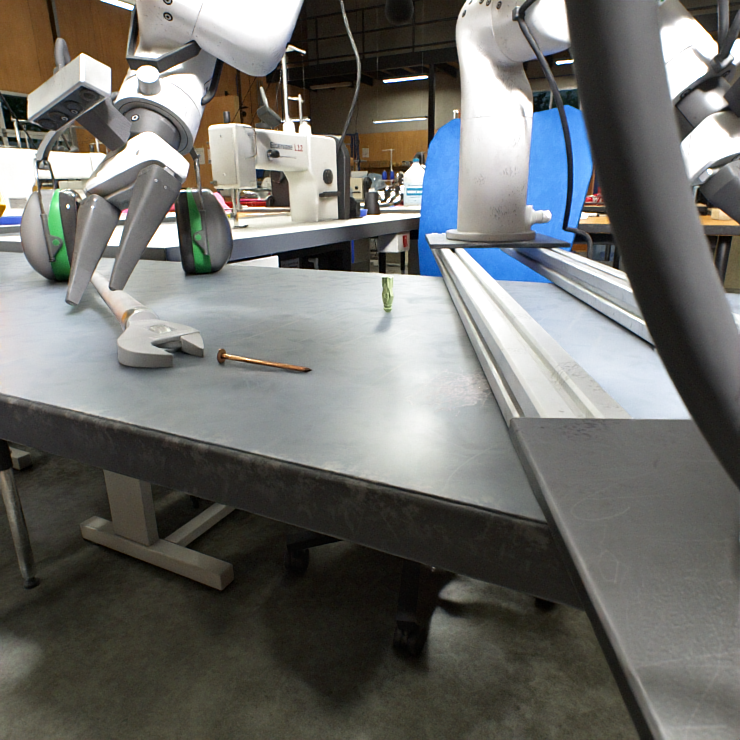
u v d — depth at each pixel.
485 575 0.191
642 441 0.150
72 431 0.278
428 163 1.376
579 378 0.219
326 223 1.525
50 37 9.544
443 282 0.647
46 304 0.547
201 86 0.543
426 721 0.924
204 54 0.547
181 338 0.372
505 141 0.713
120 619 1.155
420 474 0.210
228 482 0.237
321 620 1.145
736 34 0.418
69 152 2.171
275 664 1.040
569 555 0.107
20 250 1.075
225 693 0.981
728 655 0.081
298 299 0.556
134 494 1.277
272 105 15.036
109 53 10.564
